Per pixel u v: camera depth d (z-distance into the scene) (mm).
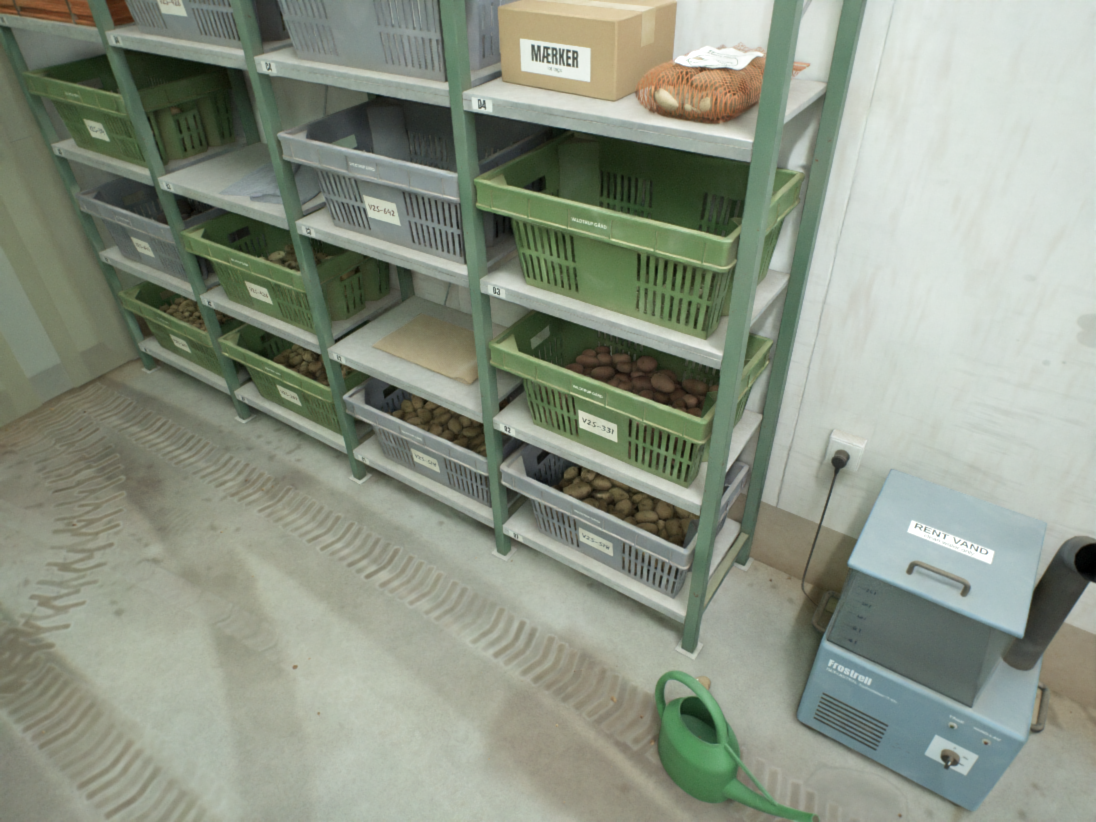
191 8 1863
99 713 1974
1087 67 1245
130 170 2412
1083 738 1844
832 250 1659
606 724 1909
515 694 1983
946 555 1506
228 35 1848
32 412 3041
